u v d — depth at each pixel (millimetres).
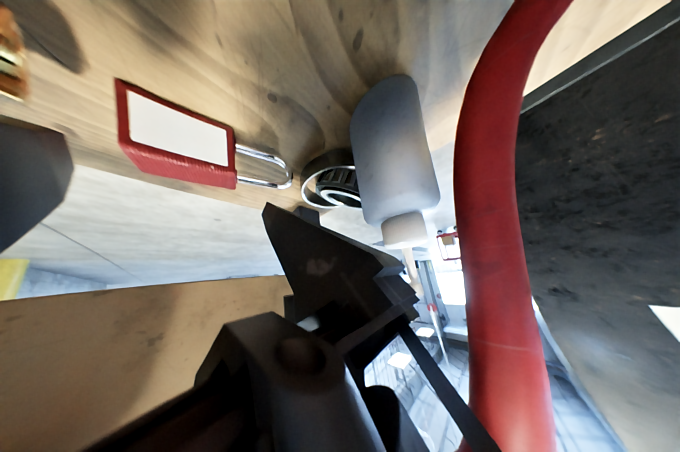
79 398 106
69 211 1732
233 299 160
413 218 89
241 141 124
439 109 121
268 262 6237
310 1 73
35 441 101
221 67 87
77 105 104
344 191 140
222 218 2094
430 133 139
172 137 94
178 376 128
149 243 2735
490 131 63
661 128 757
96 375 110
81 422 106
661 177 743
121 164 140
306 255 75
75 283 4731
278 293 193
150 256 3498
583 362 807
